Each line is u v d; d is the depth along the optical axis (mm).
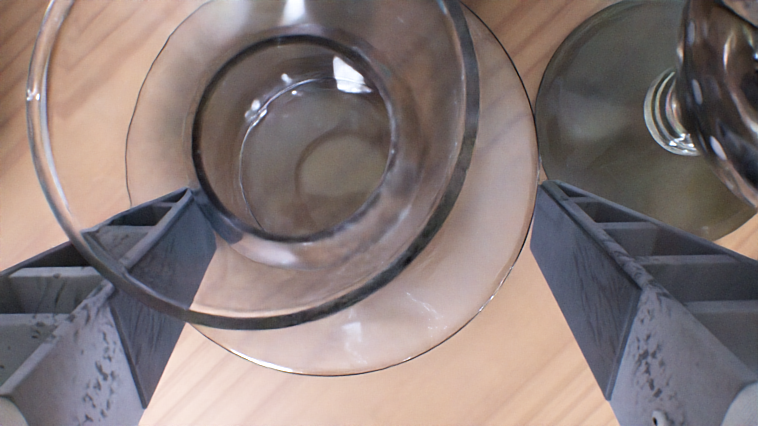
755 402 55
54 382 65
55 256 92
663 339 72
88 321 73
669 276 85
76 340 70
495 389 142
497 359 143
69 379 68
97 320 75
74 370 69
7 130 150
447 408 143
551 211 114
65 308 87
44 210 149
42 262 90
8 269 85
